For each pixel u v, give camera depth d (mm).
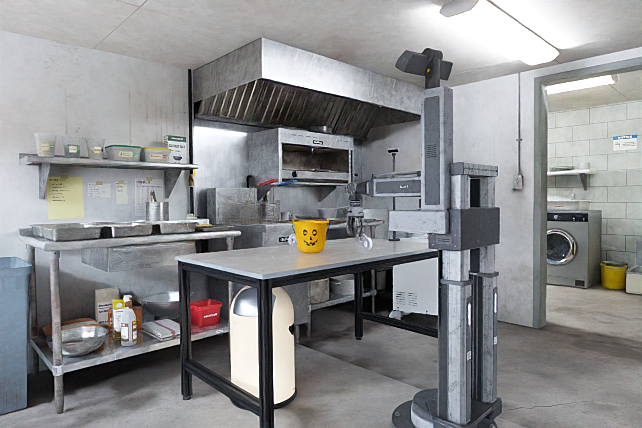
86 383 2524
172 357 2944
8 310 2132
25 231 2621
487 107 3768
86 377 2611
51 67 2730
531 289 3538
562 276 5127
